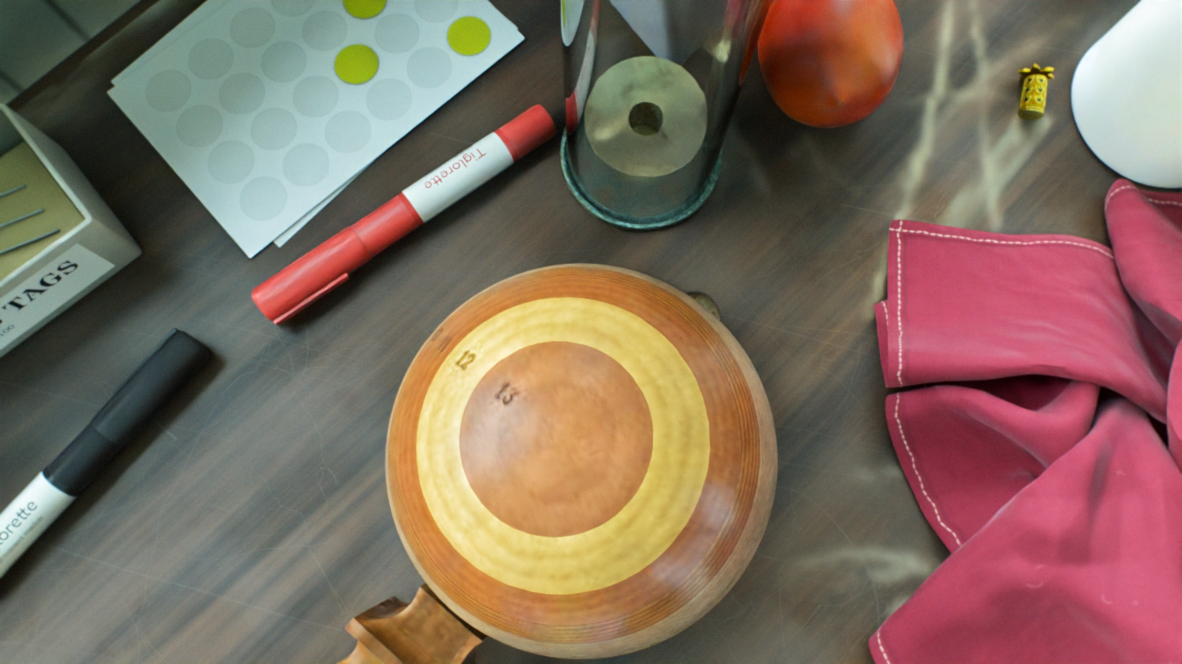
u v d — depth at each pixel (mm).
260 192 376
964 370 330
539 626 247
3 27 423
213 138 381
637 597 241
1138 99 350
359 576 344
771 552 348
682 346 251
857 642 341
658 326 252
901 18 400
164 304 367
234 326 365
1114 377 318
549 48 394
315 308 367
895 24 340
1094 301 344
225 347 363
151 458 353
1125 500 313
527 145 372
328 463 353
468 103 388
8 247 348
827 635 342
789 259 375
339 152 381
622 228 373
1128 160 374
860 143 387
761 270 373
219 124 383
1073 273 353
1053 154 387
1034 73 386
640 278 274
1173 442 317
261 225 373
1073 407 322
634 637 254
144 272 369
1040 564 312
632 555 235
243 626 339
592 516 231
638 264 373
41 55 450
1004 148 387
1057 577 310
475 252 373
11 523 332
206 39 391
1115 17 402
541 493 231
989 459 355
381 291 369
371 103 386
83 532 346
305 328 365
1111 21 401
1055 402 331
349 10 395
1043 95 381
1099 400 351
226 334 364
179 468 352
